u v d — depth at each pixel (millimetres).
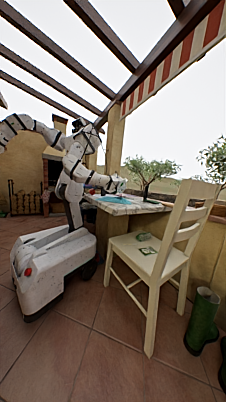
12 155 2338
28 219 2195
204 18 820
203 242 784
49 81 1918
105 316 710
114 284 942
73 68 1588
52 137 912
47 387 452
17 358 517
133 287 930
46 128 862
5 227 1781
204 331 541
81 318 689
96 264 1008
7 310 696
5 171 2334
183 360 556
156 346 596
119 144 1947
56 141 924
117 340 606
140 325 680
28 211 2372
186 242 881
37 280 591
